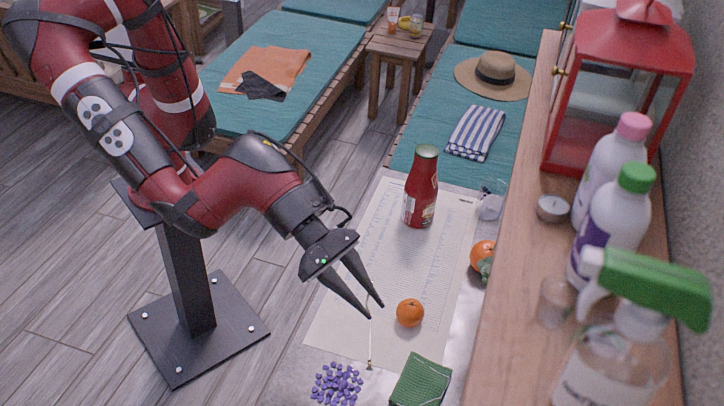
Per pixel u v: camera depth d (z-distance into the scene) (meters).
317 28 3.122
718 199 0.601
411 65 2.888
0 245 2.343
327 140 2.991
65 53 0.915
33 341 2.016
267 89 2.610
